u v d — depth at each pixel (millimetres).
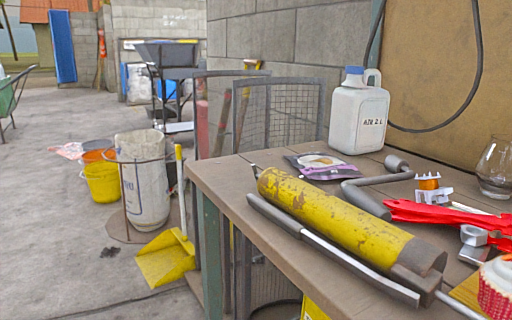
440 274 296
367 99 723
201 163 699
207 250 737
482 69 587
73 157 3001
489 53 606
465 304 307
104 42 7251
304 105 1217
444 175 660
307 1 1102
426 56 726
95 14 8111
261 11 1366
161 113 4648
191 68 3869
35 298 1286
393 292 310
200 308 1297
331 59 1053
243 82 872
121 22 5670
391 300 319
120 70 5797
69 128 4110
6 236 1709
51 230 1793
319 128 1033
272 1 1281
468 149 675
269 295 1331
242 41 1551
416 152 794
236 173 649
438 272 299
